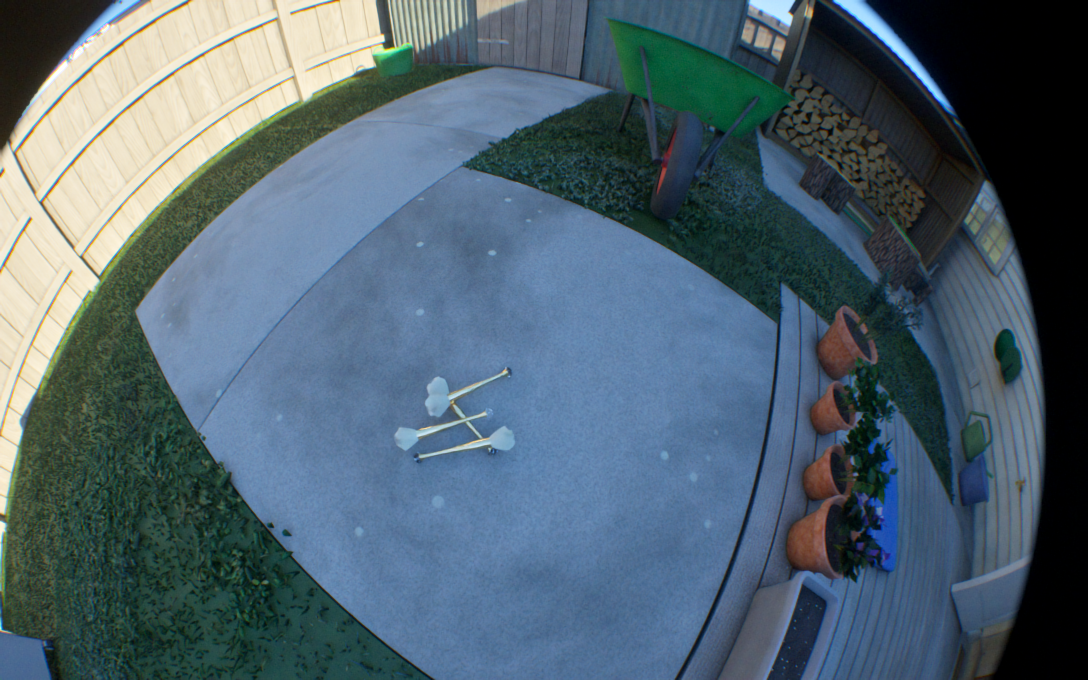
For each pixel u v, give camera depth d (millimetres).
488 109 1261
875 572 467
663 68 535
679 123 570
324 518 587
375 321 742
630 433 637
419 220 878
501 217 873
